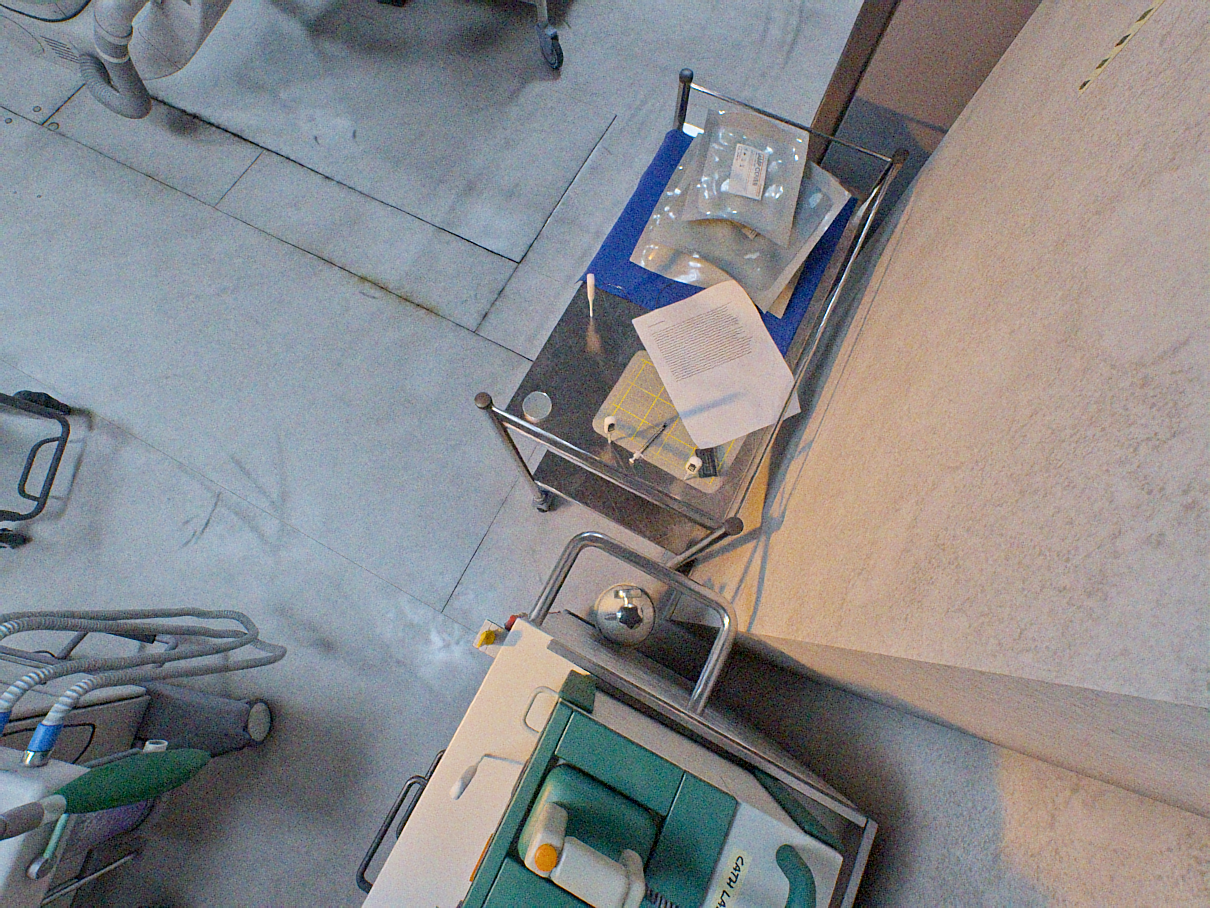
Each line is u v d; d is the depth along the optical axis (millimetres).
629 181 2081
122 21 1543
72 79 2274
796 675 1006
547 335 1890
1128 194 340
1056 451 289
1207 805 289
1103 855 365
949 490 378
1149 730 217
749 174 933
